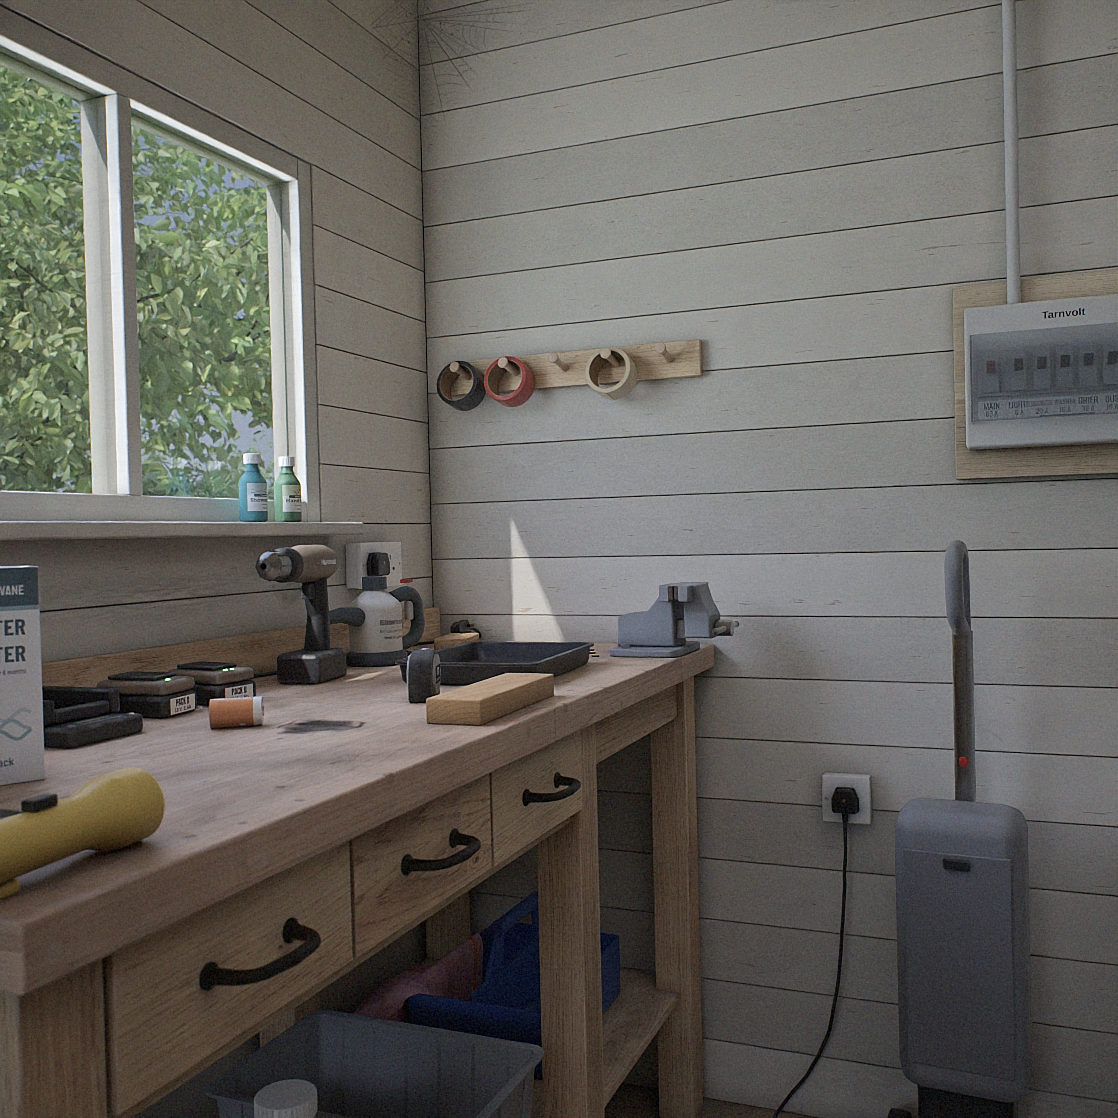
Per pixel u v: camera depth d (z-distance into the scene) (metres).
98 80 1.508
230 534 1.637
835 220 2.010
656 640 1.940
